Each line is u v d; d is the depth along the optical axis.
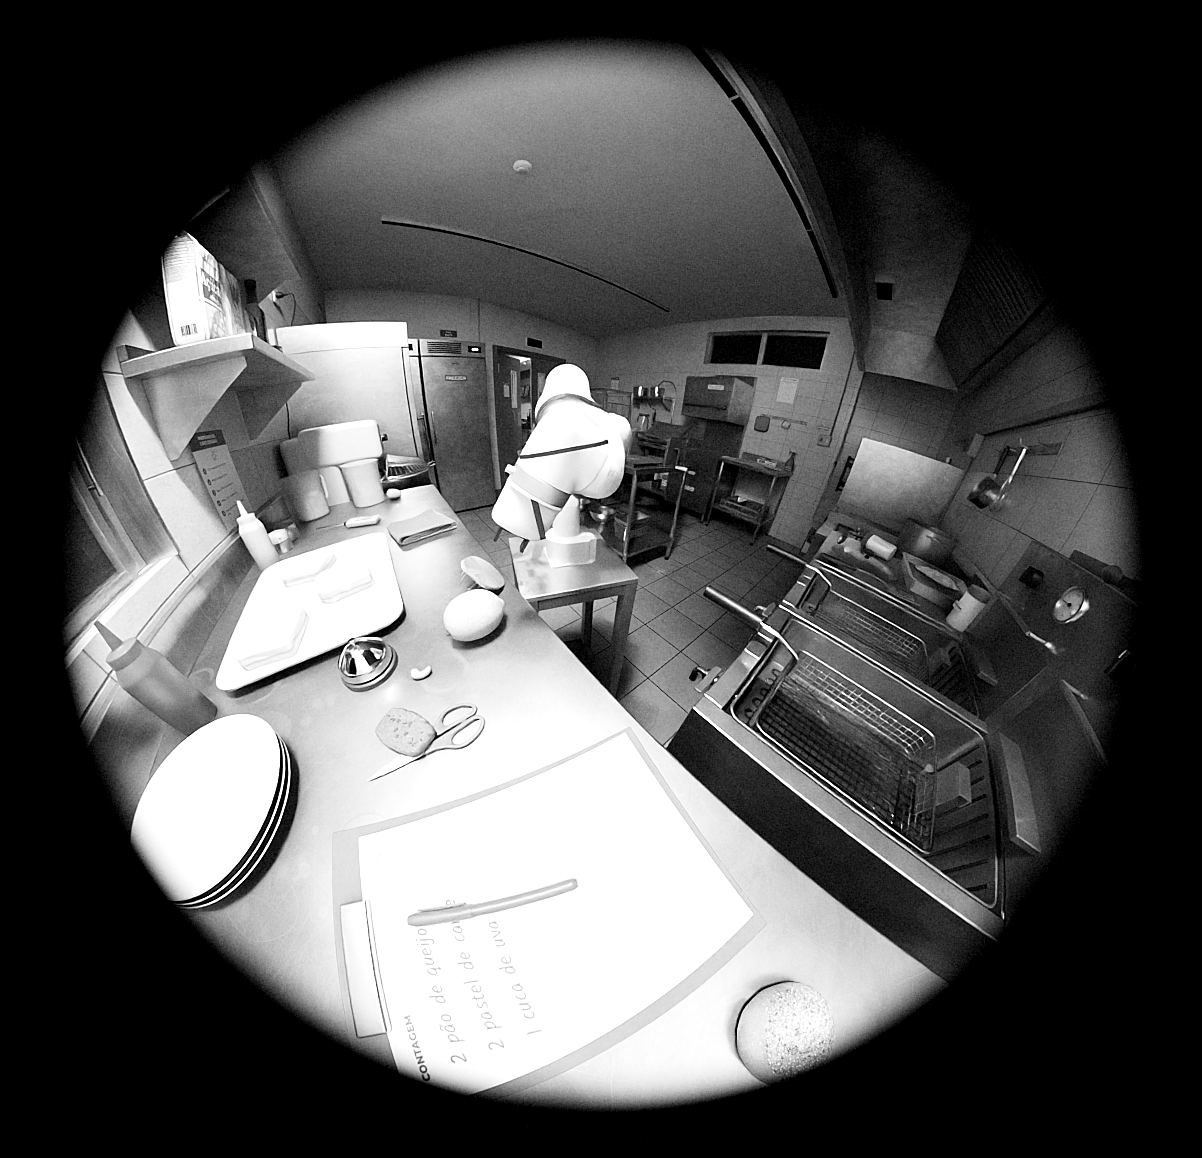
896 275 0.755
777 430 2.796
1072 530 0.223
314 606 0.382
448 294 2.240
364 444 0.931
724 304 2.280
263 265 0.286
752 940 0.113
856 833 0.170
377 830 0.159
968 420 1.034
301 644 0.310
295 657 0.288
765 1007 0.064
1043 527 0.324
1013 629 0.259
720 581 2.229
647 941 0.119
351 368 0.981
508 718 0.283
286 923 0.072
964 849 0.138
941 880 0.104
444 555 0.579
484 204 0.974
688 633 1.667
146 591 0.165
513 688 0.318
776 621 0.464
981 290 0.422
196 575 0.282
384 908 0.110
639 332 3.652
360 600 0.414
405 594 0.449
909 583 0.607
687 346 3.199
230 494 0.419
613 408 4.530
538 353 3.544
